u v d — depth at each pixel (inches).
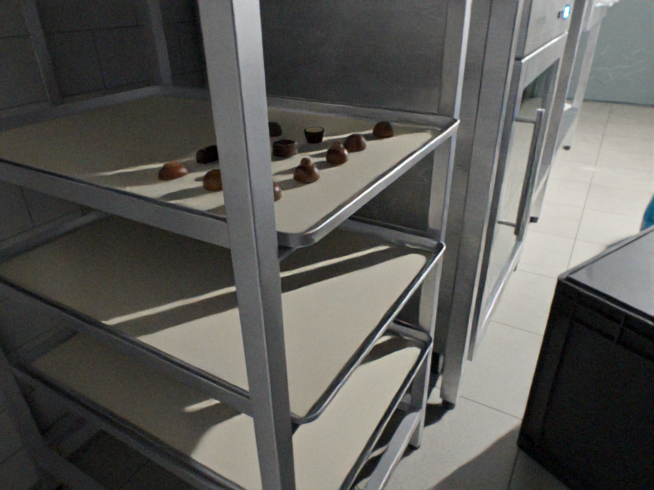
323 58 37.09
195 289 25.91
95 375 30.76
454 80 25.18
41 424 36.42
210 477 23.90
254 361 14.93
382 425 26.79
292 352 21.28
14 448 34.93
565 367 33.35
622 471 31.89
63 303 24.96
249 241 12.69
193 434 26.53
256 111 11.38
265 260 13.19
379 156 21.88
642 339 28.19
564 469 35.49
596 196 85.17
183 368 20.17
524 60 30.74
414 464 38.06
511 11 27.12
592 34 97.07
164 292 25.70
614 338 29.54
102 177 20.05
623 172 95.68
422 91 34.23
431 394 44.55
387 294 25.17
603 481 33.41
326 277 26.75
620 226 74.54
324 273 27.13
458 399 43.96
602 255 33.38
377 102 36.35
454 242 38.06
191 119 28.81
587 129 124.24
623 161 101.56
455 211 36.88
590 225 75.03
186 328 22.93
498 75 28.88
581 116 136.47
